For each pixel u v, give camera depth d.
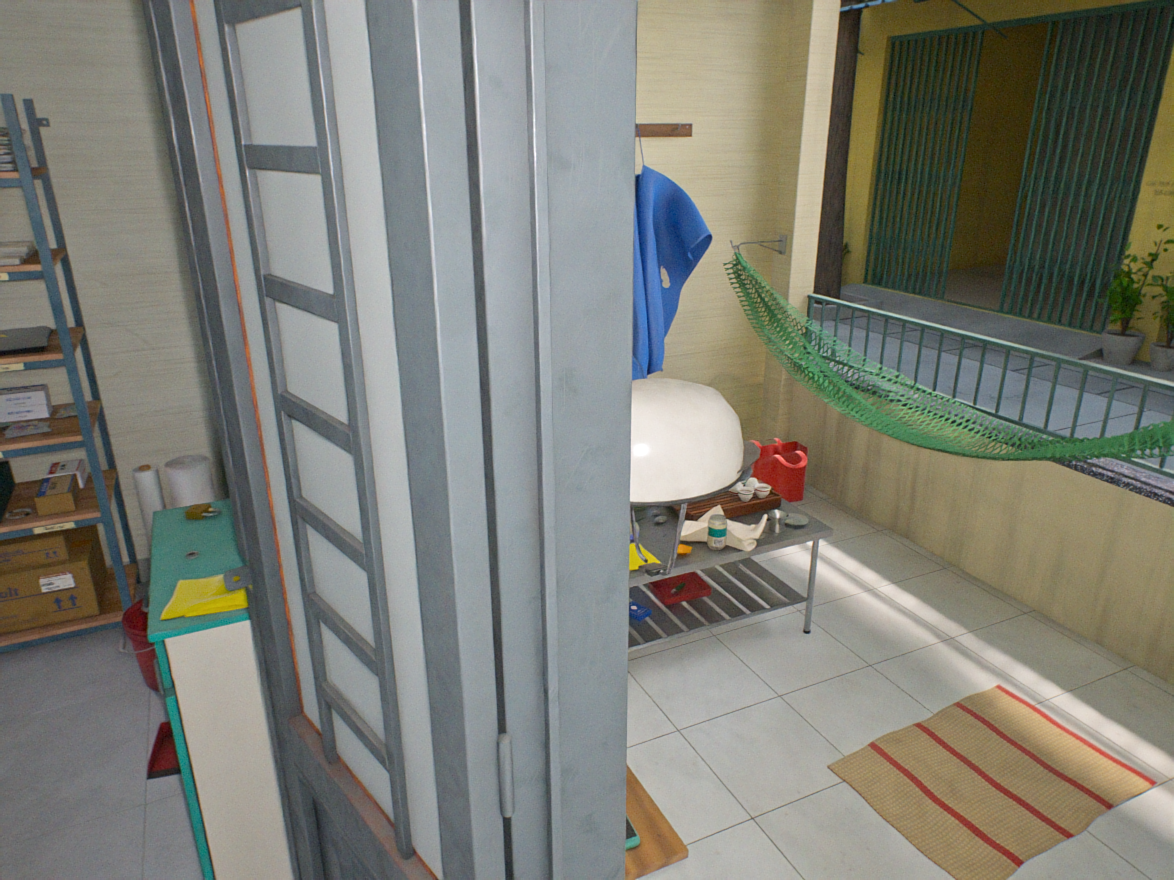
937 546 3.728
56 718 2.733
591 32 0.682
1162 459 2.834
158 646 1.632
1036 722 2.689
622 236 0.753
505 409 0.757
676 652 3.055
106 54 2.926
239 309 1.147
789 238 4.194
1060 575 3.192
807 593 3.114
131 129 3.025
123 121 3.008
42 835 2.283
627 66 0.704
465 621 0.801
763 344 4.578
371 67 0.731
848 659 3.013
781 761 2.529
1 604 2.983
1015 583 3.383
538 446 0.778
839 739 2.619
